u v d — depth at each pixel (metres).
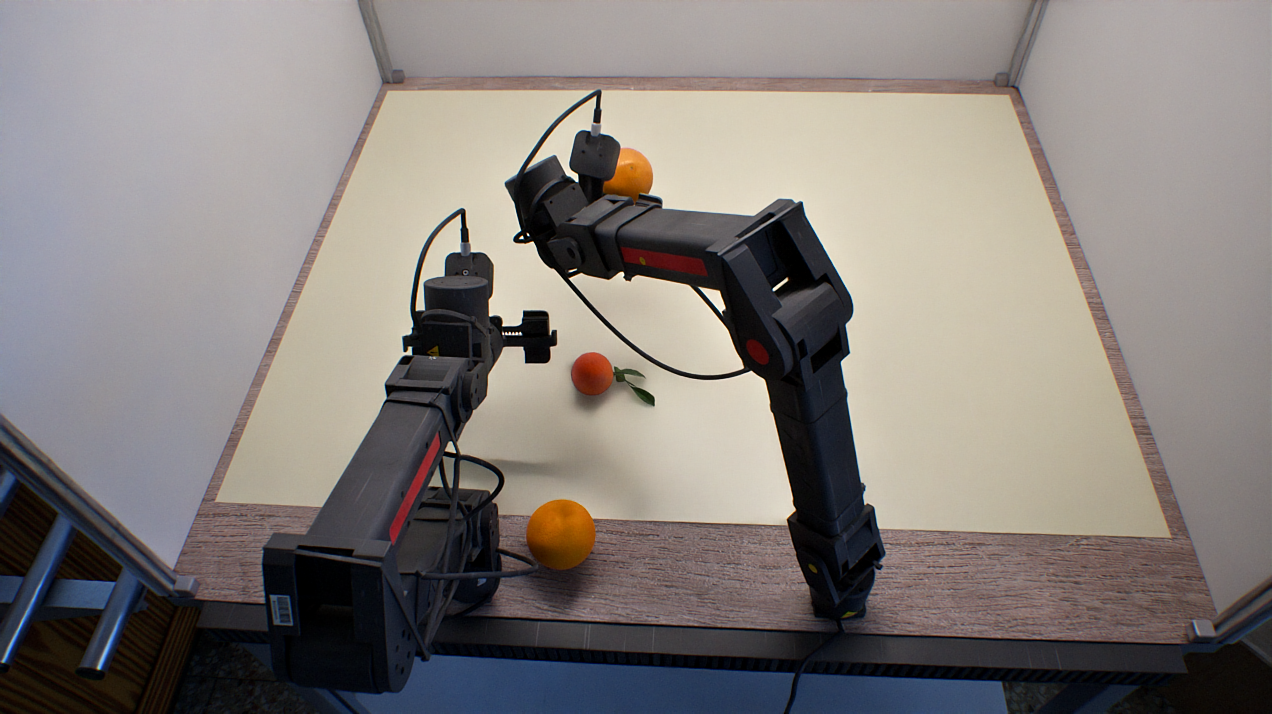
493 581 0.896
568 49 1.474
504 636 0.880
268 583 0.553
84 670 0.897
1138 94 1.046
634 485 0.983
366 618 0.552
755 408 1.045
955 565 0.907
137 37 0.846
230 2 1.016
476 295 0.787
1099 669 0.833
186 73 0.933
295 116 1.198
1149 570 0.893
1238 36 0.845
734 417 1.037
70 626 1.322
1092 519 0.932
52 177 0.738
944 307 1.137
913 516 0.944
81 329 0.782
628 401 1.059
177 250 0.929
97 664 0.906
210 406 1.005
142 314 0.872
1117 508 0.939
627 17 1.419
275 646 0.564
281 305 1.176
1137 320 1.041
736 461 0.998
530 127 1.425
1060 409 1.026
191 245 0.956
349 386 1.090
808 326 0.638
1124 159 1.080
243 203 1.066
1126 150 1.075
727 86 1.481
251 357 1.098
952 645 0.855
